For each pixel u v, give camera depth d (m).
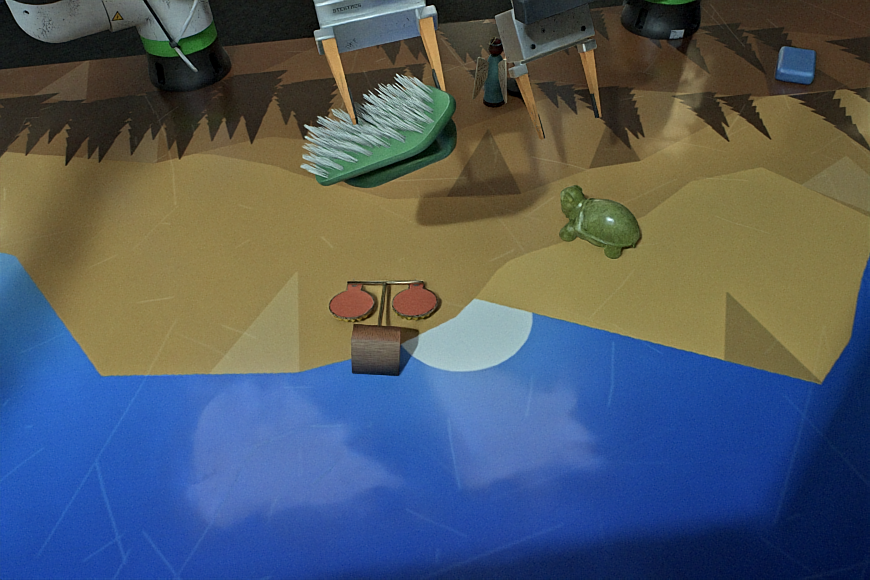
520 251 0.913
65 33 1.094
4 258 0.947
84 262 0.934
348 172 0.596
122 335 0.838
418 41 1.345
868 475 0.669
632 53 1.275
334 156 0.598
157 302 0.875
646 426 0.718
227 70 1.282
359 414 0.743
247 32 3.179
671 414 0.727
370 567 0.627
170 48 1.195
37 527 0.668
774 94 1.156
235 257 0.928
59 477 0.705
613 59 1.263
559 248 0.914
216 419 0.747
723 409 0.728
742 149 1.051
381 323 0.799
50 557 0.646
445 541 0.641
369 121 0.573
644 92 1.178
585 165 1.040
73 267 0.928
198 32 1.199
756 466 0.681
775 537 0.630
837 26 1.315
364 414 0.743
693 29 1.310
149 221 0.990
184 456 0.716
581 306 0.839
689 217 0.946
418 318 0.837
